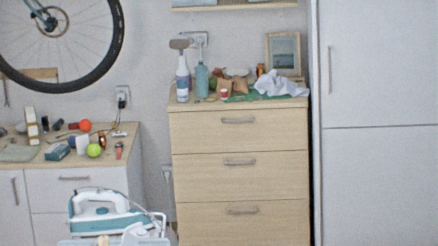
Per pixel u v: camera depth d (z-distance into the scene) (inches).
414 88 157.07
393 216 166.58
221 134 167.95
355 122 160.02
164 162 190.19
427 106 158.19
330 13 152.89
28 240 176.17
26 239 176.11
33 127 176.54
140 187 185.71
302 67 180.86
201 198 173.09
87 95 185.46
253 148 168.66
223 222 174.78
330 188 165.08
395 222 167.03
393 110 158.80
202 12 177.70
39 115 187.68
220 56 180.90
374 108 158.85
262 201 172.66
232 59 181.00
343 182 164.50
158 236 120.34
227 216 174.25
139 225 111.28
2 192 172.50
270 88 166.94
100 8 178.43
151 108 185.81
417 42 153.94
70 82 173.65
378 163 162.74
